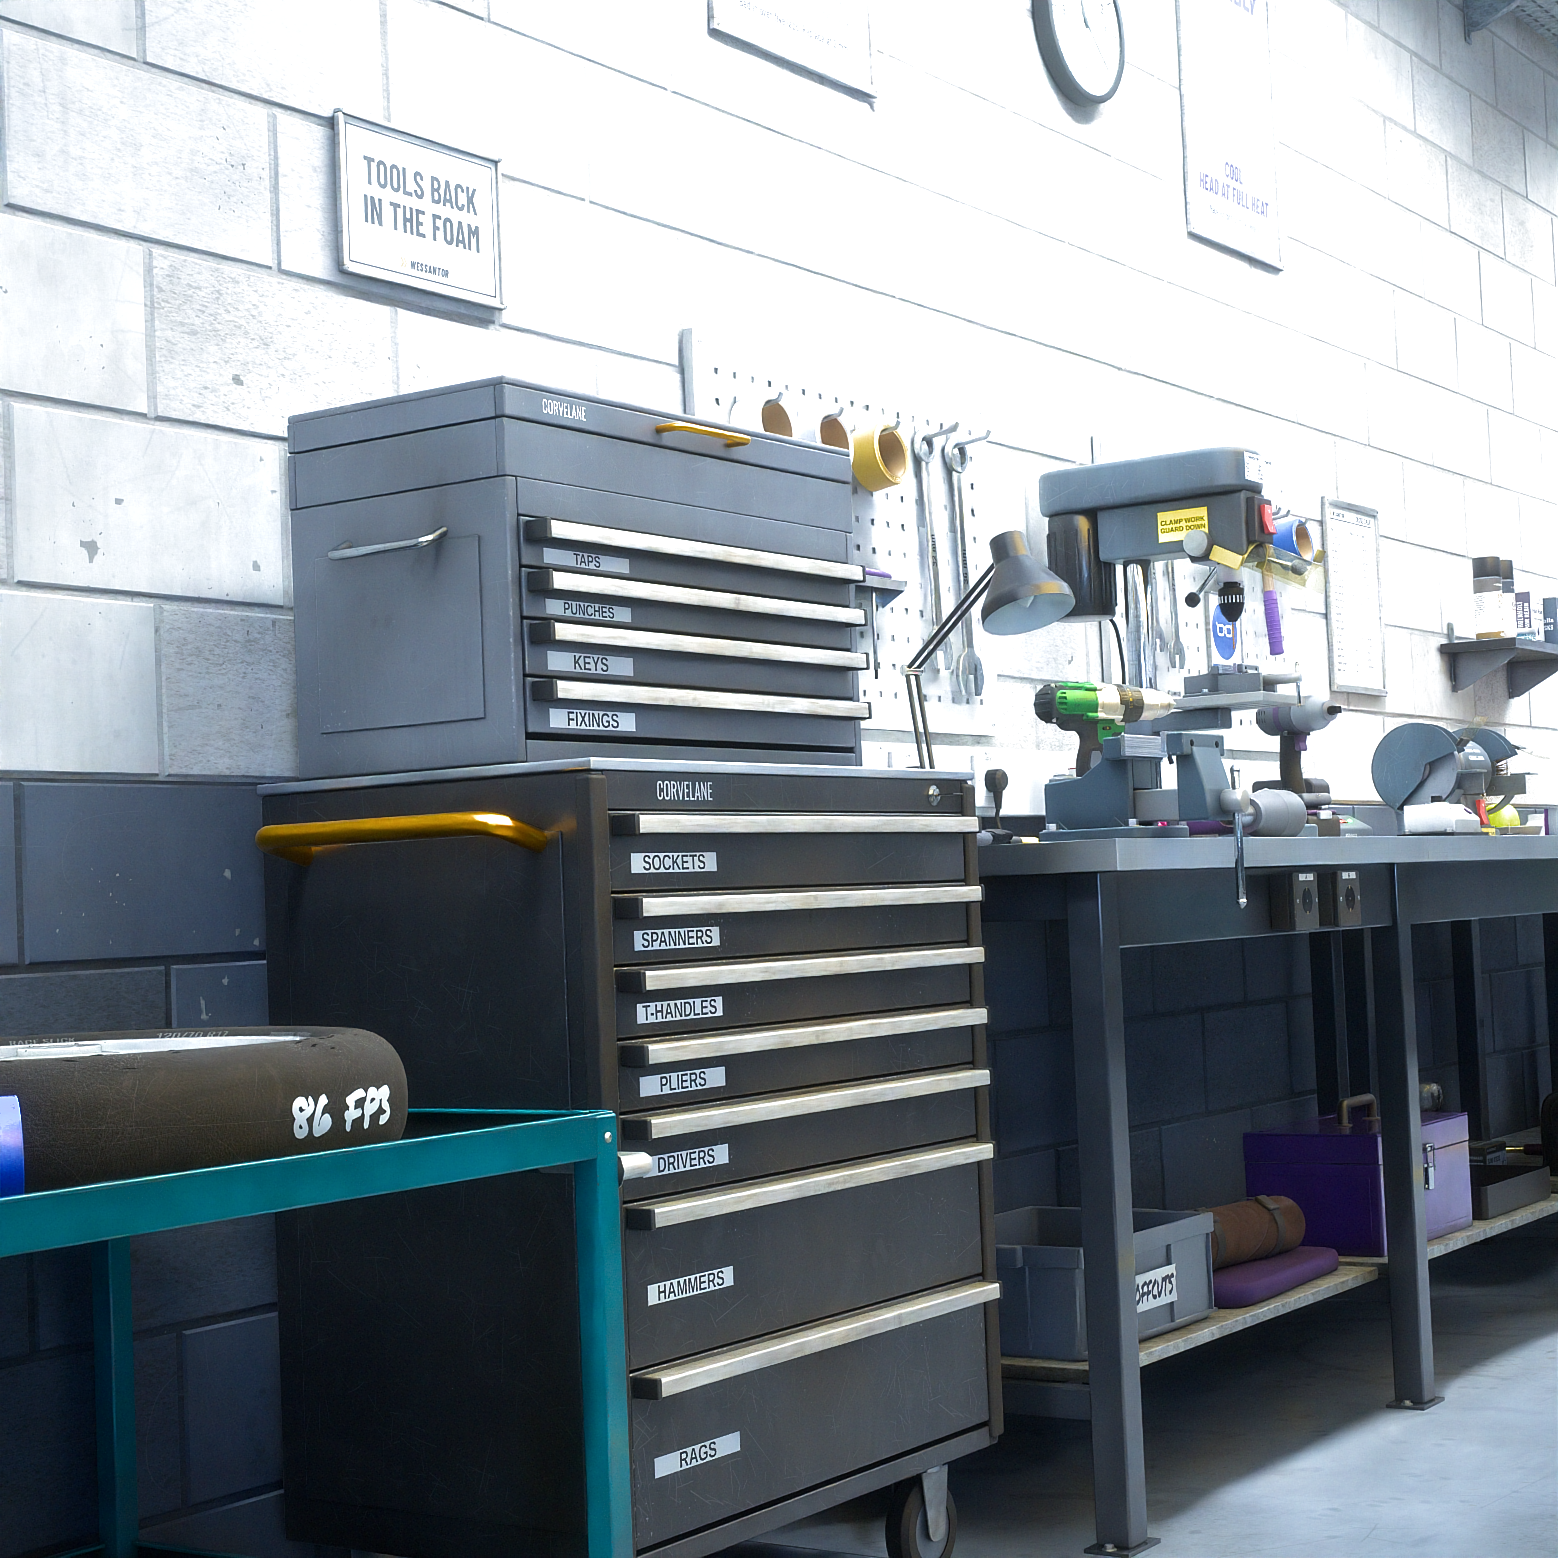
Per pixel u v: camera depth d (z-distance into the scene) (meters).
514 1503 2.715
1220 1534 3.407
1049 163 4.735
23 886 2.750
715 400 3.832
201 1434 2.901
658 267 3.737
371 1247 2.833
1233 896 3.714
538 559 2.832
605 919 2.674
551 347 3.526
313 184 3.168
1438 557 6.248
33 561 2.783
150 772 2.899
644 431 3.003
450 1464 2.765
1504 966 6.448
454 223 3.364
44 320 2.815
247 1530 2.949
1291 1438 3.976
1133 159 5.020
